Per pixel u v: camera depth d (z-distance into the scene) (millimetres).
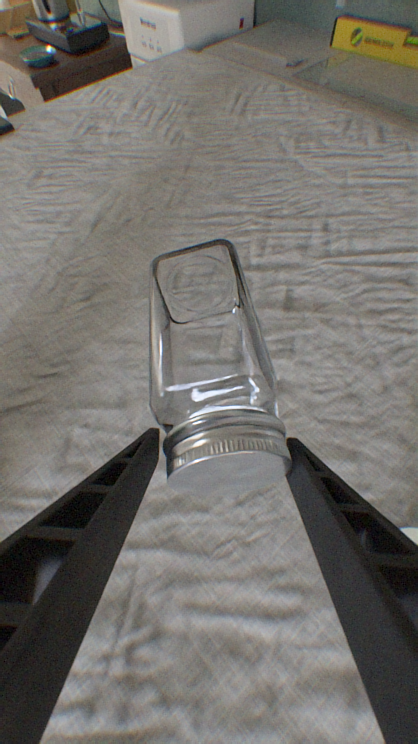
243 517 265
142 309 381
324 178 493
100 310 384
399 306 364
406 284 380
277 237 432
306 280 391
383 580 51
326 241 423
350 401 310
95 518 62
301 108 608
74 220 473
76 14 1320
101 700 214
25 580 57
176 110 630
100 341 361
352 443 290
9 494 283
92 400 325
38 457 299
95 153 565
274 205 467
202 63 739
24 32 1386
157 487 280
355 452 286
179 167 529
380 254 406
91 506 73
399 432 293
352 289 380
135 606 239
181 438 95
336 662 218
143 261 422
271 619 231
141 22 932
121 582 247
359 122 571
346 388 317
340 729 202
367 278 388
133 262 422
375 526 68
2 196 513
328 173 499
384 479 274
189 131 586
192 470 92
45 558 57
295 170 508
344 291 379
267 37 885
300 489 93
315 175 498
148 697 214
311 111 600
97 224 466
